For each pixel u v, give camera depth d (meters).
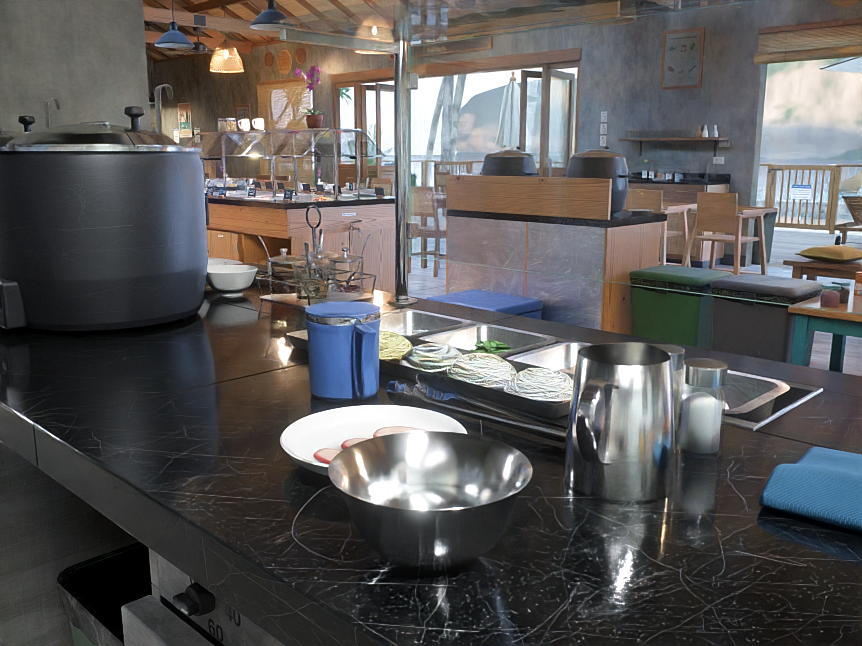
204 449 0.758
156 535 0.653
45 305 1.210
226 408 0.880
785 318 3.544
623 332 4.201
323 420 0.784
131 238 1.210
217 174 15.685
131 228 1.208
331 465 0.551
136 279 1.225
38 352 1.126
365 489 0.582
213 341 1.195
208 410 0.873
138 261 1.222
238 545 0.572
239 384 0.972
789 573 0.535
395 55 1.421
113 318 1.228
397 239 1.487
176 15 11.099
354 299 1.517
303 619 0.514
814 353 4.829
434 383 0.910
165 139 1.297
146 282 1.237
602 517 0.617
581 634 0.467
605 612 0.489
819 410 0.877
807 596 0.507
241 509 0.630
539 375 0.889
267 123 14.179
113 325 1.234
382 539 0.510
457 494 0.602
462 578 0.528
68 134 1.200
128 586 1.190
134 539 1.282
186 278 1.300
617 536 0.587
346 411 0.801
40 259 1.187
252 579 0.553
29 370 1.033
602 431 0.641
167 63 16.419
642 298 4.036
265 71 14.096
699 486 0.675
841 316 3.239
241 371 1.030
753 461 0.731
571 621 0.480
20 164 1.165
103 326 1.228
